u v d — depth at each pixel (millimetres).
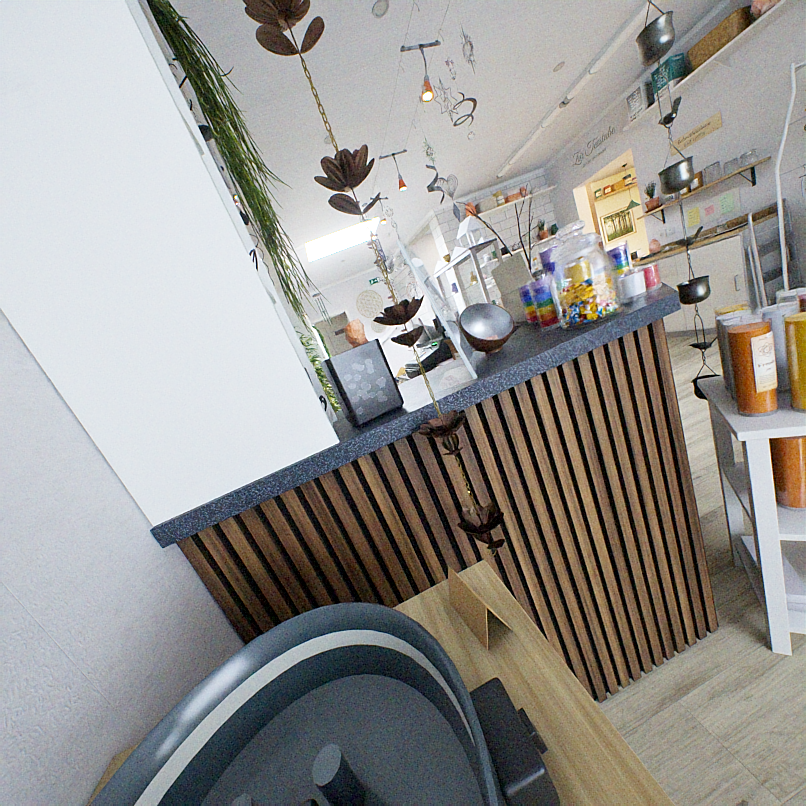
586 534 766
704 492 1409
